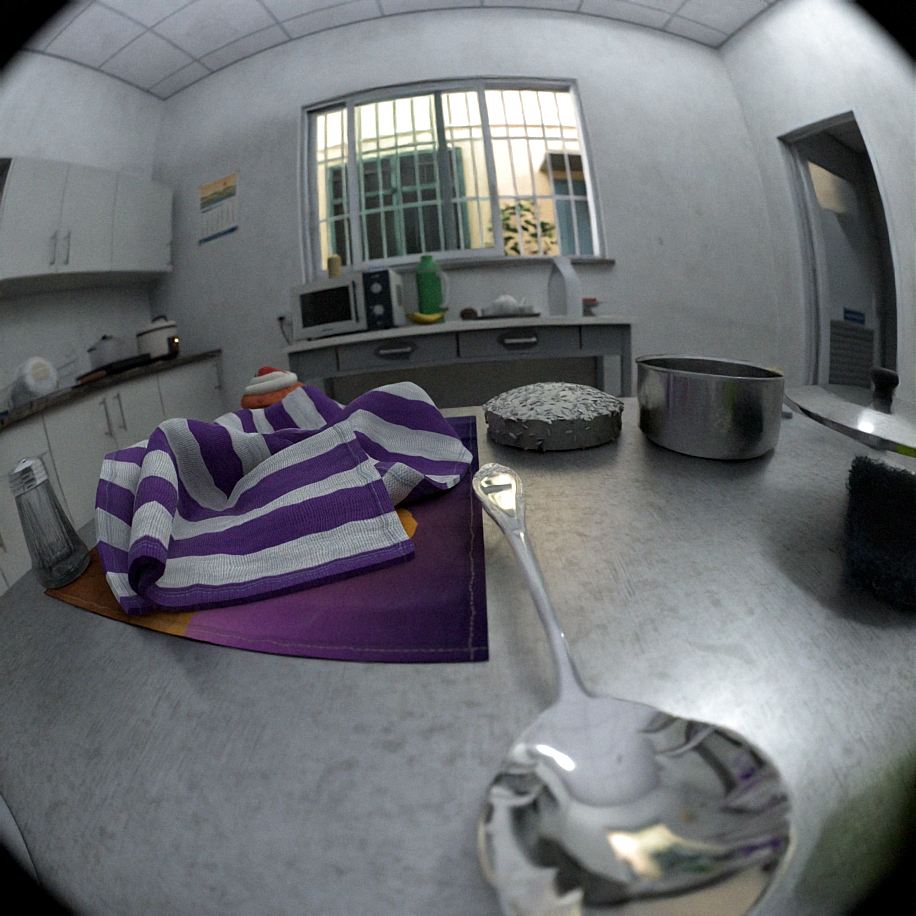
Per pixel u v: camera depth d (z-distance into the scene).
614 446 0.297
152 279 1.785
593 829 0.055
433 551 0.183
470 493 0.240
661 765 0.066
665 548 0.165
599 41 1.310
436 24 1.312
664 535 0.175
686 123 1.494
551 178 1.833
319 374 1.638
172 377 1.624
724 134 1.480
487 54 1.414
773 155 1.331
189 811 0.055
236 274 1.888
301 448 0.235
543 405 0.304
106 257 1.212
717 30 0.929
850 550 0.121
